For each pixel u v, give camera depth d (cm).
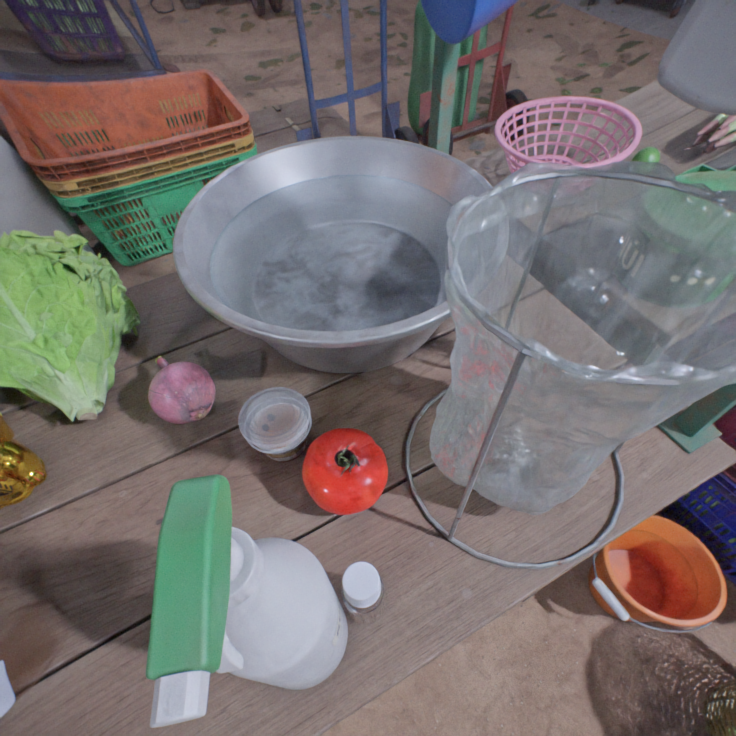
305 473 44.9
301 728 37.7
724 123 74.8
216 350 61.5
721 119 76.4
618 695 99.2
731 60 31.7
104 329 55.0
